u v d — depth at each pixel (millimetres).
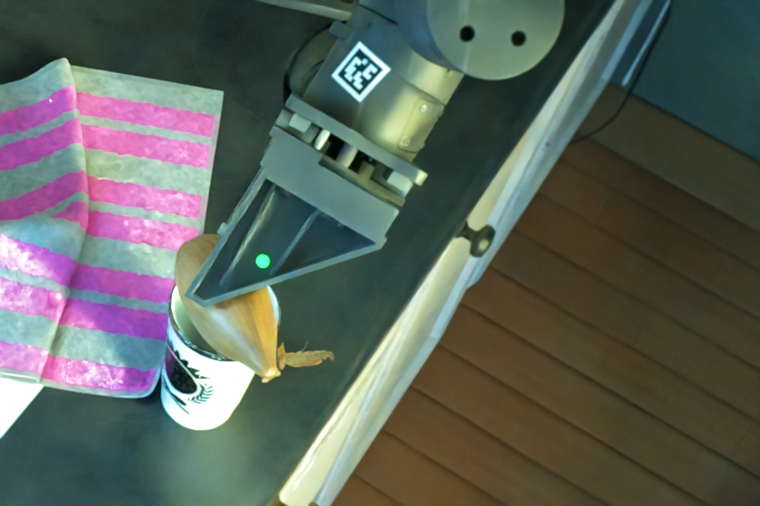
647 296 2382
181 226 1223
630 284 2391
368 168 799
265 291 813
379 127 788
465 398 2248
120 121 1275
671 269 2415
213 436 1126
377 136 789
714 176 2529
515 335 2318
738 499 2203
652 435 2247
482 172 1287
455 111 1321
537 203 2460
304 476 1385
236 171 1261
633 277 2399
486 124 1316
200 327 813
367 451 2183
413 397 2240
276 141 767
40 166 1236
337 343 1179
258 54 1333
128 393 1133
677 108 2603
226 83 1312
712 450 2246
